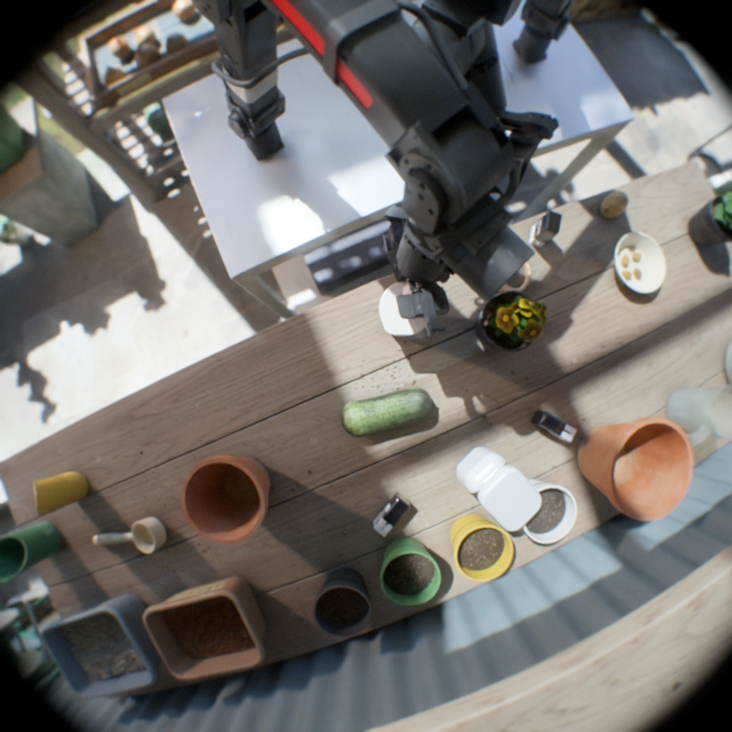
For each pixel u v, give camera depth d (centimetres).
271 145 55.3
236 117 45.8
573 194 140.1
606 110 57.9
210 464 49.1
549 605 47.5
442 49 21.4
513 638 44.5
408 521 58.1
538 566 59.2
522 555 57.9
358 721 40.9
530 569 59.4
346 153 57.8
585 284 58.9
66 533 58.3
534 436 58.3
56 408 138.9
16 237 132.3
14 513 58.4
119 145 136.7
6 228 132.8
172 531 58.2
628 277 57.7
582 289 58.9
